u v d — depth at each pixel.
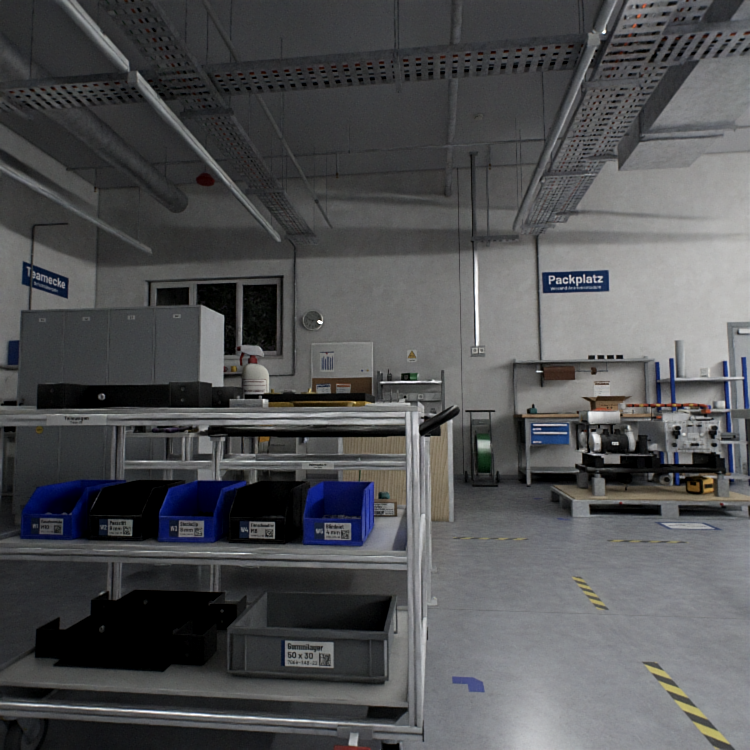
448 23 5.164
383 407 1.307
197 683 1.344
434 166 8.111
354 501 1.570
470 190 8.119
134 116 6.718
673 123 5.620
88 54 5.570
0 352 6.776
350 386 8.086
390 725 1.250
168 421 1.366
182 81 4.103
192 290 8.616
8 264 6.925
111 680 1.362
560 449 7.687
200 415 1.358
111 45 3.543
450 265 8.067
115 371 4.598
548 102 6.475
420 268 8.116
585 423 5.423
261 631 1.369
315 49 5.517
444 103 6.482
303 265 8.328
